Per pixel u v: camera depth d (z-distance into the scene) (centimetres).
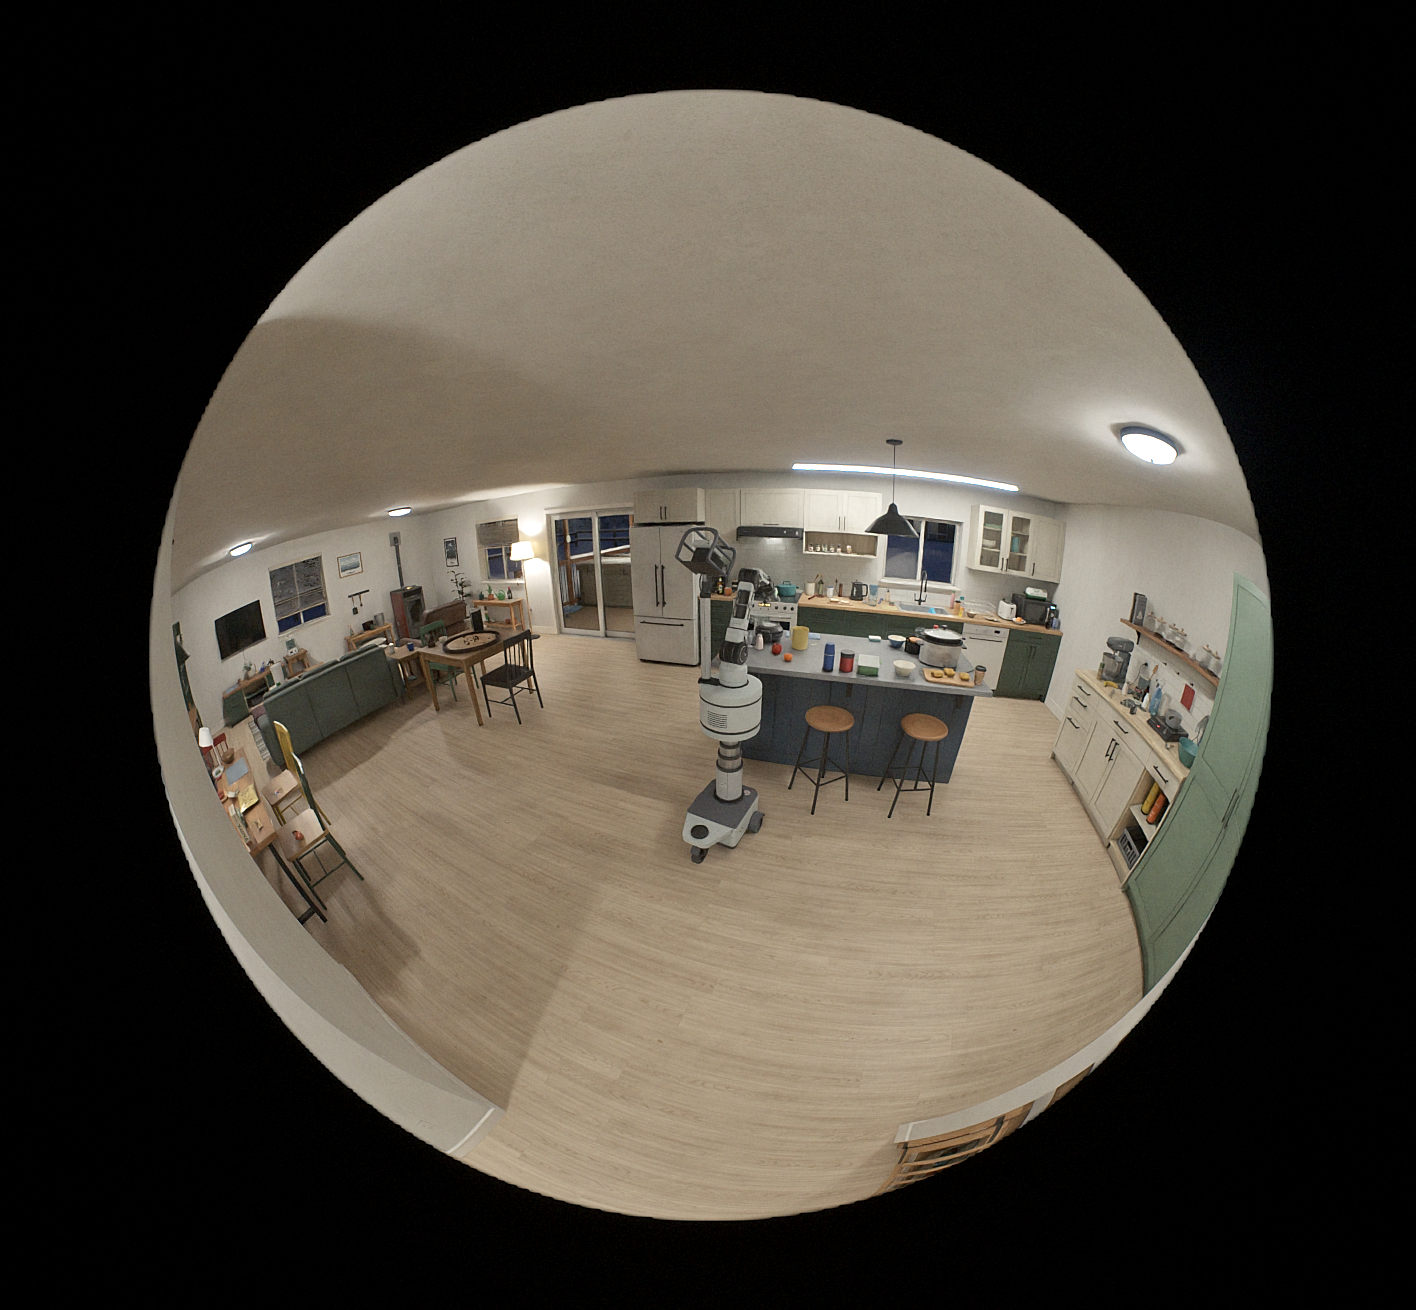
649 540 455.7
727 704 196.0
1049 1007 79.4
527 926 160.6
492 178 14.8
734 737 202.6
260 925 25.2
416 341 59.4
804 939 159.9
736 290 65.1
